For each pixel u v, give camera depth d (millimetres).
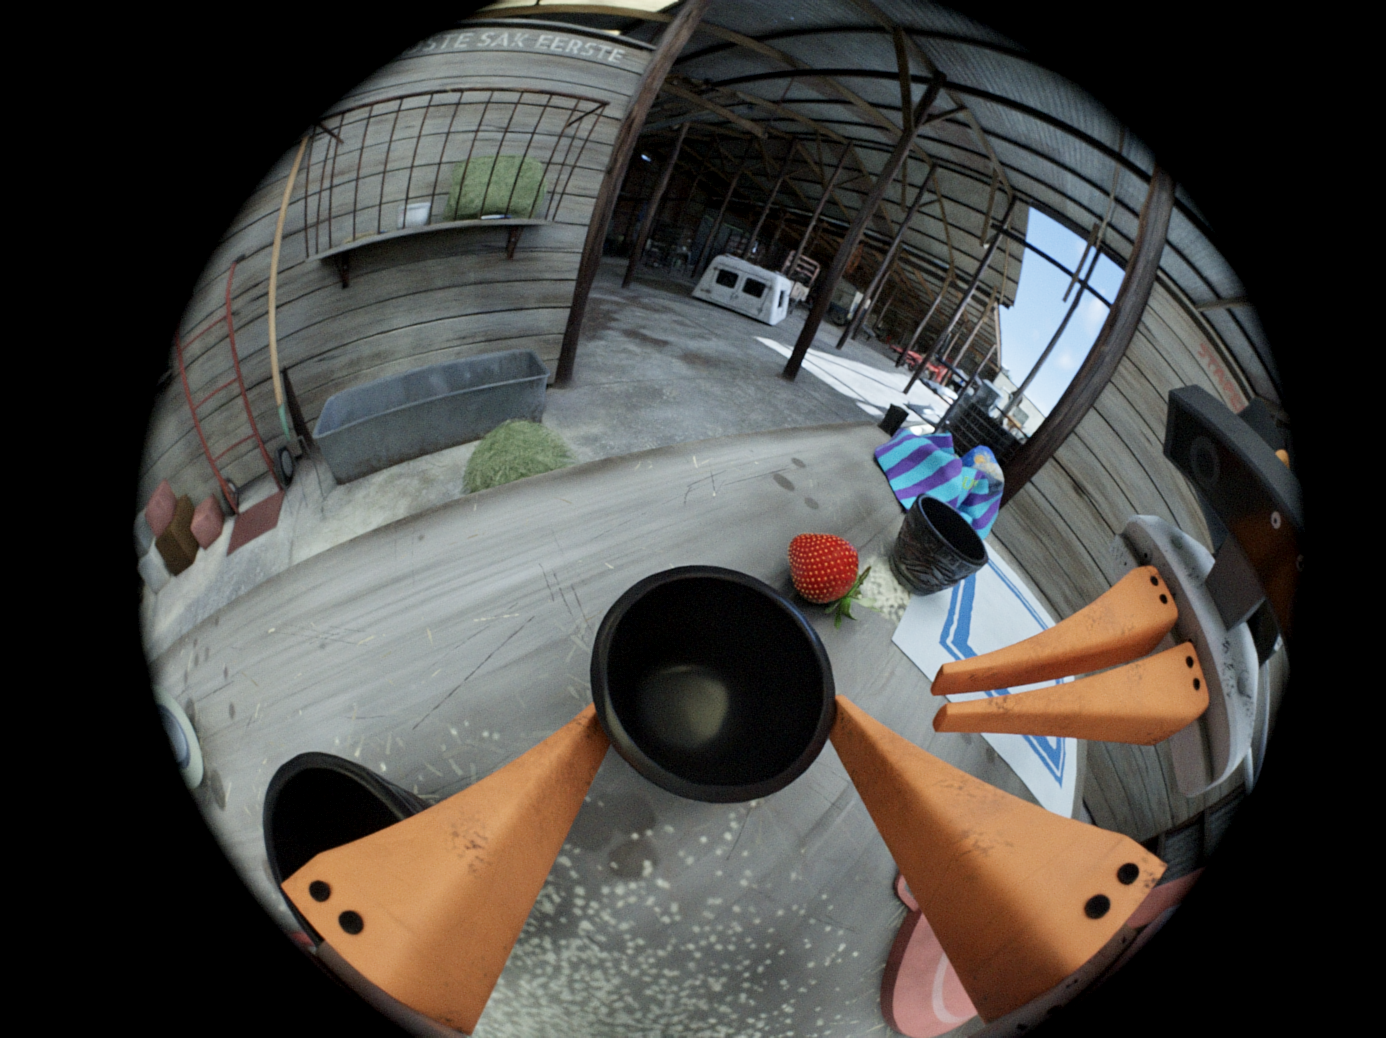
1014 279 4736
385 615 104
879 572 241
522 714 108
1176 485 453
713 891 83
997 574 325
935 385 3010
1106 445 716
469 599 128
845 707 88
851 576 169
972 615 249
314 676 66
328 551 101
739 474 261
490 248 875
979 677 75
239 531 384
